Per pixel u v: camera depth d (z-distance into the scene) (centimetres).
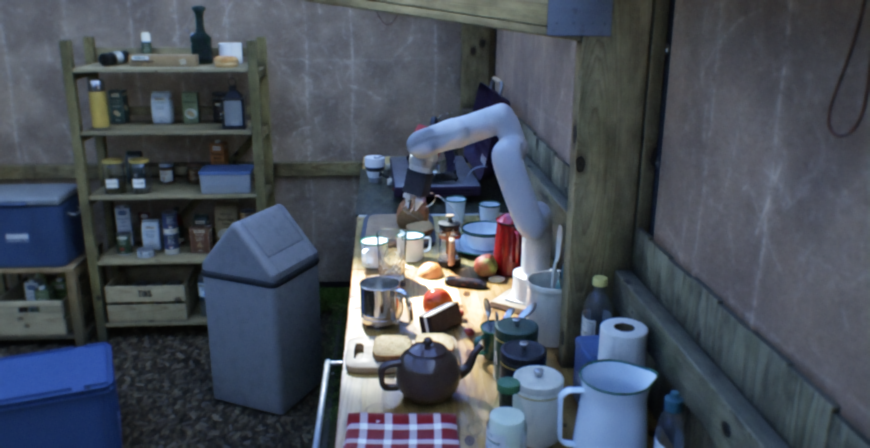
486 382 172.0
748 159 124.3
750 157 123.6
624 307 165.9
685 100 149.7
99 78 389.8
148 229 392.1
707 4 138.7
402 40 397.2
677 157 154.2
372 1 151.5
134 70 352.6
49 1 376.9
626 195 168.0
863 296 94.8
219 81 395.6
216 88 396.5
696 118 144.6
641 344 144.7
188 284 396.3
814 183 105.5
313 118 405.1
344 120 406.9
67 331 380.5
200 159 406.3
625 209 168.9
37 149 397.9
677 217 154.4
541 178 257.8
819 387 104.9
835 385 101.1
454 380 161.0
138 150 402.3
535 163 281.3
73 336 380.8
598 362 142.2
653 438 150.7
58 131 396.0
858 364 96.0
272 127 404.7
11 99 389.0
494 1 153.4
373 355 178.6
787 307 113.0
